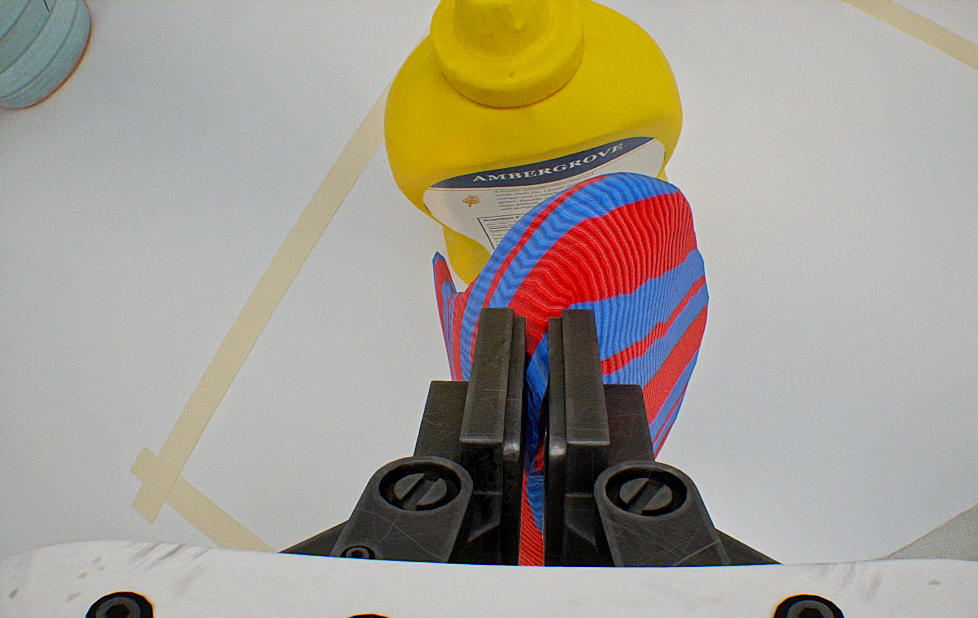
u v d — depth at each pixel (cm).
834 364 33.6
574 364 11.4
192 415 38.0
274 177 40.5
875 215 34.9
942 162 34.9
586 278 13.9
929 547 30.7
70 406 39.4
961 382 32.3
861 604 5.4
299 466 36.5
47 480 38.6
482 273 16.5
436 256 22.5
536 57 20.4
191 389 38.4
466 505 9.0
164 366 39.0
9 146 44.8
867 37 37.1
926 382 32.7
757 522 32.6
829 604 5.4
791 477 32.8
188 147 42.0
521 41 20.0
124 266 40.8
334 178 39.8
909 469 31.9
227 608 5.5
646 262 15.2
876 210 34.9
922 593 5.5
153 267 40.5
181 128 42.4
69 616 5.3
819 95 36.8
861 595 5.5
